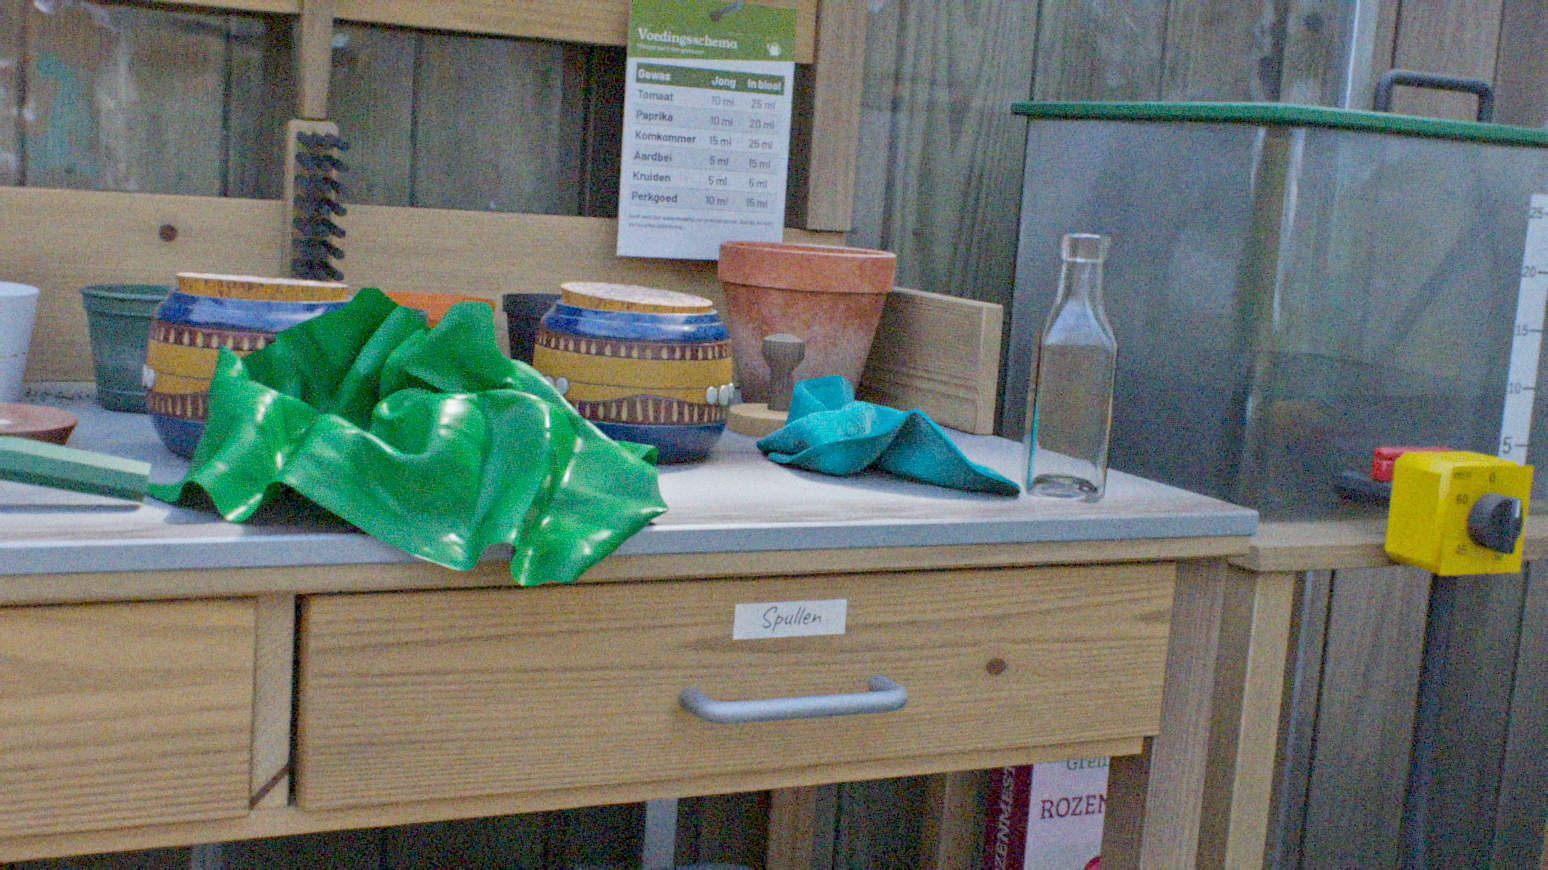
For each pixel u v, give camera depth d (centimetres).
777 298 146.2
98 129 146.0
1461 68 206.6
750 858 173.6
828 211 164.3
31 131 143.9
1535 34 210.7
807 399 130.2
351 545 93.9
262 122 151.3
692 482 115.7
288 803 98.6
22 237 136.8
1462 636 221.0
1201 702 122.9
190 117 148.9
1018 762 118.4
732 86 156.7
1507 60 209.5
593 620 101.9
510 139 160.6
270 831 97.7
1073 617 116.2
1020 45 181.4
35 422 115.7
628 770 104.3
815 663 108.5
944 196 180.3
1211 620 122.1
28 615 88.9
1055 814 164.2
